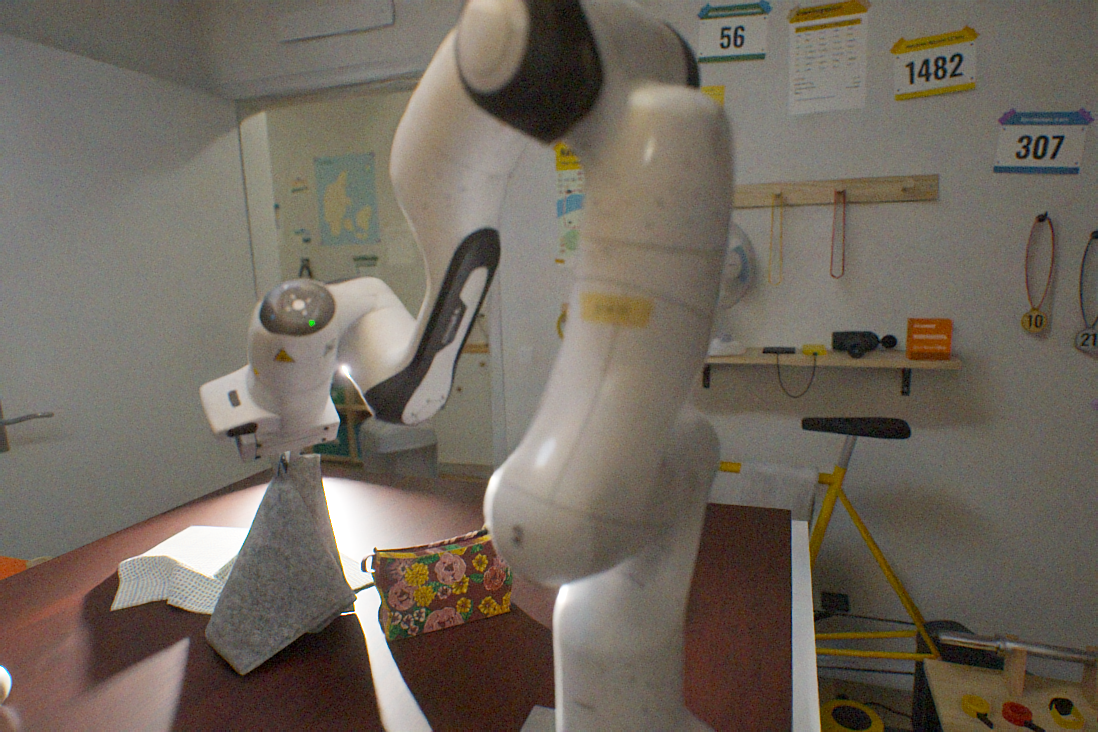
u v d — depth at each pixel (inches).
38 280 76.48
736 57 79.11
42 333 77.05
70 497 80.67
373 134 179.87
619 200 17.54
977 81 71.95
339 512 56.21
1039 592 78.86
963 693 58.32
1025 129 71.25
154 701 32.31
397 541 50.11
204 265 98.79
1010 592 79.89
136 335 88.46
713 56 79.92
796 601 40.17
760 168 80.62
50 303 77.81
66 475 80.13
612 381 18.25
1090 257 71.46
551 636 37.00
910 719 80.28
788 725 29.49
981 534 79.80
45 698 32.82
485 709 31.11
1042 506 77.15
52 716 31.49
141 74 88.14
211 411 28.17
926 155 74.72
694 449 21.65
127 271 86.97
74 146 80.00
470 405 169.38
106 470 84.96
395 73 93.47
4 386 73.42
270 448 31.18
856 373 81.19
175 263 93.95
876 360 72.23
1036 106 70.66
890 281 78.18
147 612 40.66
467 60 17.56
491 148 22.45
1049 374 74.60
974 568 80.72
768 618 38.18
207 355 99.80
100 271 83.47
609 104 17.62
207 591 41.85
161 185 91.44
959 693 58.33
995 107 71.84
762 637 36.31
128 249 87.02
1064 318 73.20
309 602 34.78
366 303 28.08
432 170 22.85
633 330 18.03
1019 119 71.28
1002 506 78.52
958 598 81.93
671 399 18.53
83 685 33.73
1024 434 76.45
